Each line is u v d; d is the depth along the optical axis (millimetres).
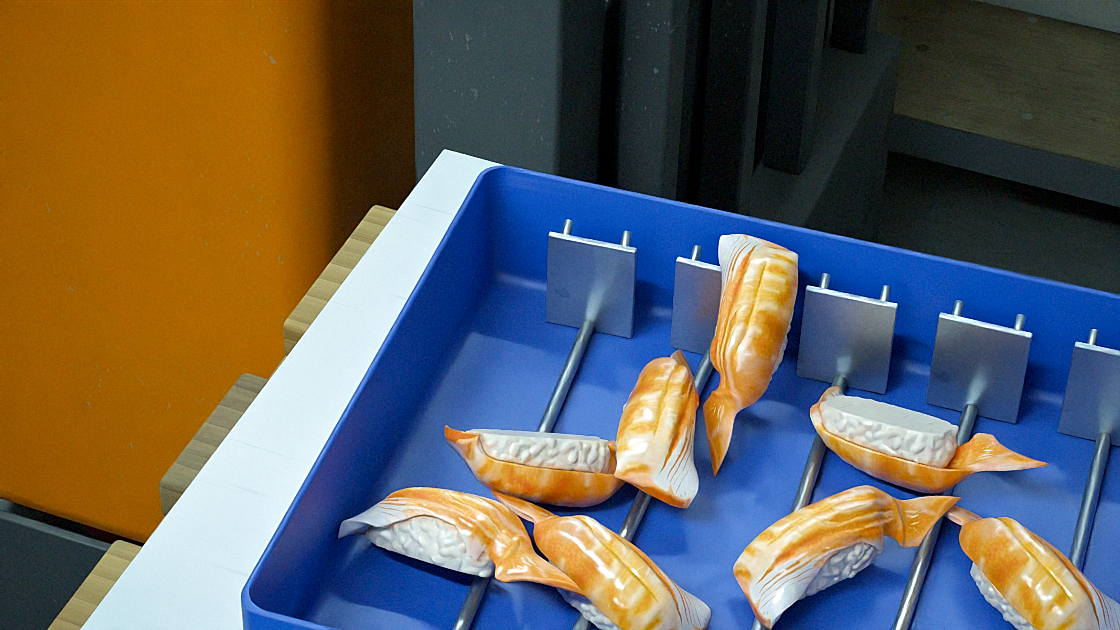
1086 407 1005
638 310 1068
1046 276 2385
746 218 1025
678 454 962
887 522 946
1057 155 2362
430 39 1452
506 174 1048
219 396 1630
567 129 1471
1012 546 928
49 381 1683
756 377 984
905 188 2481
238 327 1585
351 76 1497
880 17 2523
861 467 987
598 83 1506
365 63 1512
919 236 2425
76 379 1672
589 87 1491
